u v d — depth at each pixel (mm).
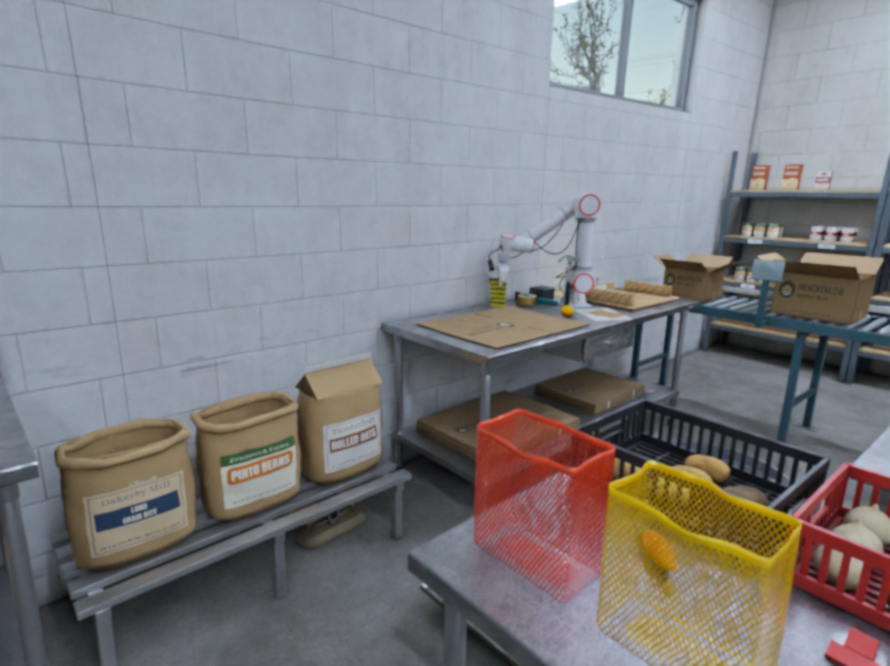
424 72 2712
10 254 1815
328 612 2059
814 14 4810
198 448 2042
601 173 3848
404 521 2609
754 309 3584
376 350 2861
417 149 2776
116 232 1991
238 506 2056
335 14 2360
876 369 4869
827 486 1020
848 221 4844
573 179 3656
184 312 2196
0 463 1295
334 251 2581
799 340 3273
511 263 3420
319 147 2429
